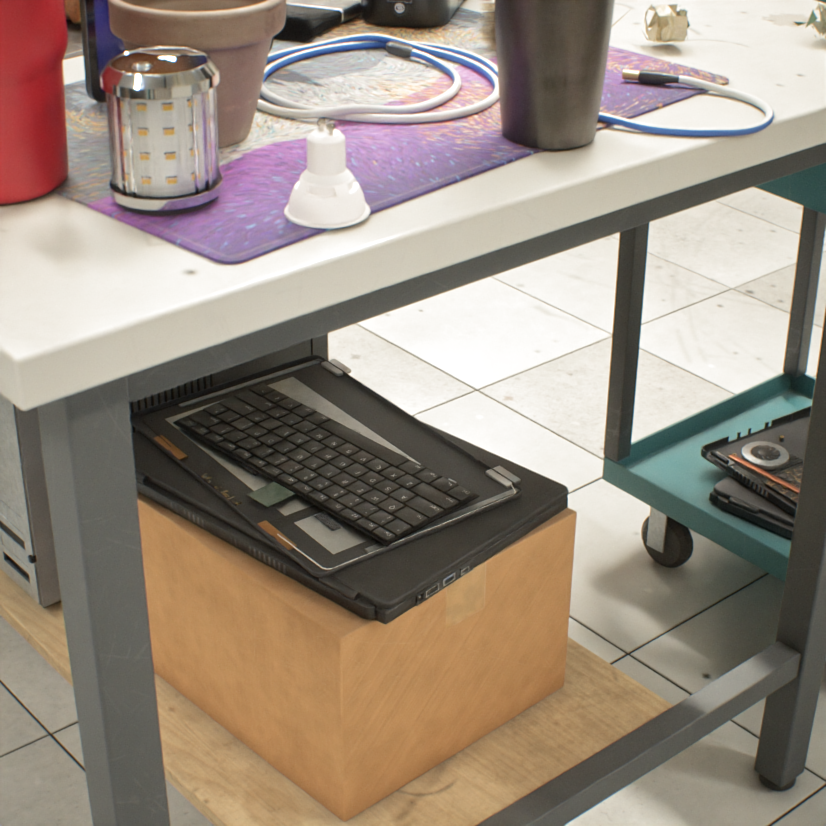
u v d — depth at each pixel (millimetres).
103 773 1012
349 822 1370
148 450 1482
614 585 2001
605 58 1024
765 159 1116
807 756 1717
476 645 1406
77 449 886
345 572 1314
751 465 1963
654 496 1933
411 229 924
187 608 1448
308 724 1356
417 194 967
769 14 1365
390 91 1143
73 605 957
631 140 1064
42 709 1776
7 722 1755
